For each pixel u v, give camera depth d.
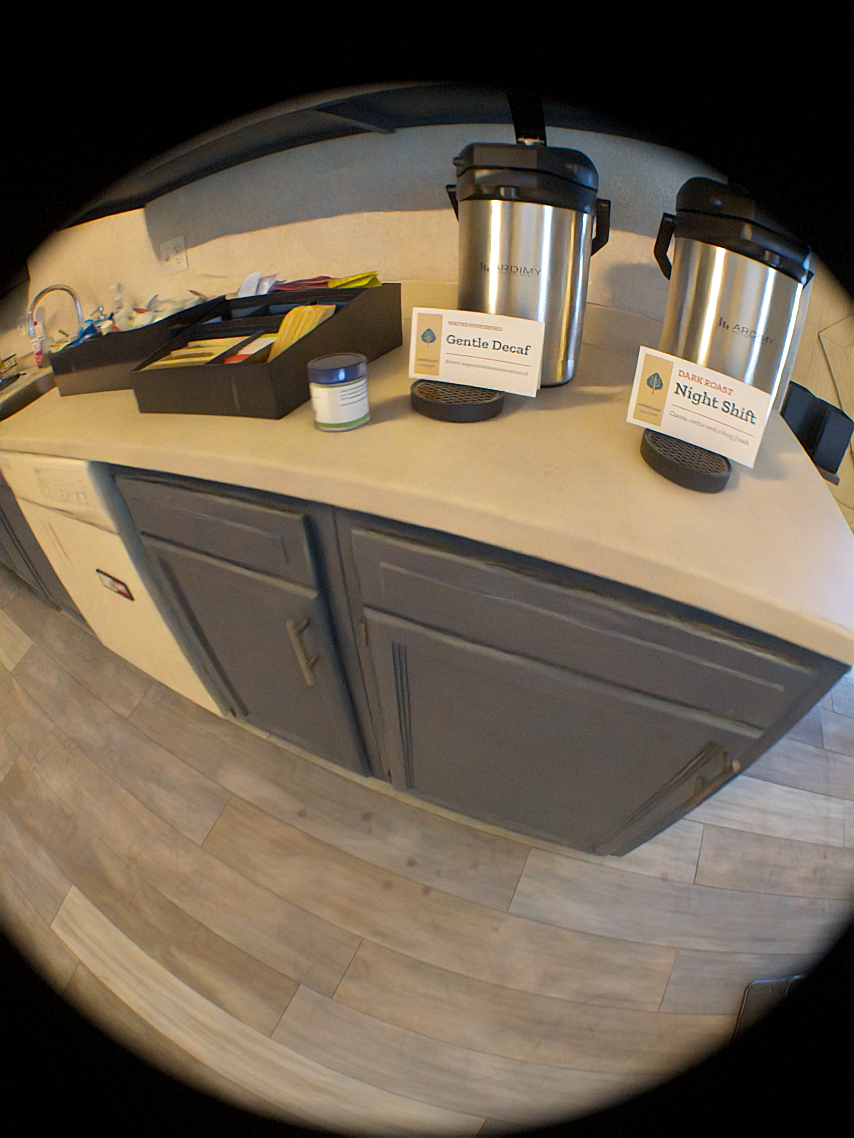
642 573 0.327
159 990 0.673
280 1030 0.657
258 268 0.835
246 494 0.501
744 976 0.653
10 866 0.791
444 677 0.581
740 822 0.965
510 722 0.597
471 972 0.783
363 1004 0.725
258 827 1.017
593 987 0.728
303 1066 0.595
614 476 0.387
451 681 0.581
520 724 0.591
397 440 0.423
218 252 0.817
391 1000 0.735
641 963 0.751
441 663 0.562
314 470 0.390
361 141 0.535
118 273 0.915
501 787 0.763
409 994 0.746
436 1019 0.701
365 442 0.421
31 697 1.217
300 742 1.005
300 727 0.946
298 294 0.558
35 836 0.883
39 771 1.033
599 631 0.409
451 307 0.778
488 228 0.381
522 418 0.463
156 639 0.913
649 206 0.479
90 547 0.745
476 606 0.452
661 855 0.941
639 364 0.385
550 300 0.433
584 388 0.546
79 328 0.649
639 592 0.384
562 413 0.479
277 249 0.785
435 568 0.441
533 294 0.427
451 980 0.770
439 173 0.566
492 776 0.743
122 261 0.877
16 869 0.791
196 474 0.453
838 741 1.078
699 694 0.411
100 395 0.659
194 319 0.559
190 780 1.089
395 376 0.553
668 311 0.411
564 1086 0.546
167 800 1.041
